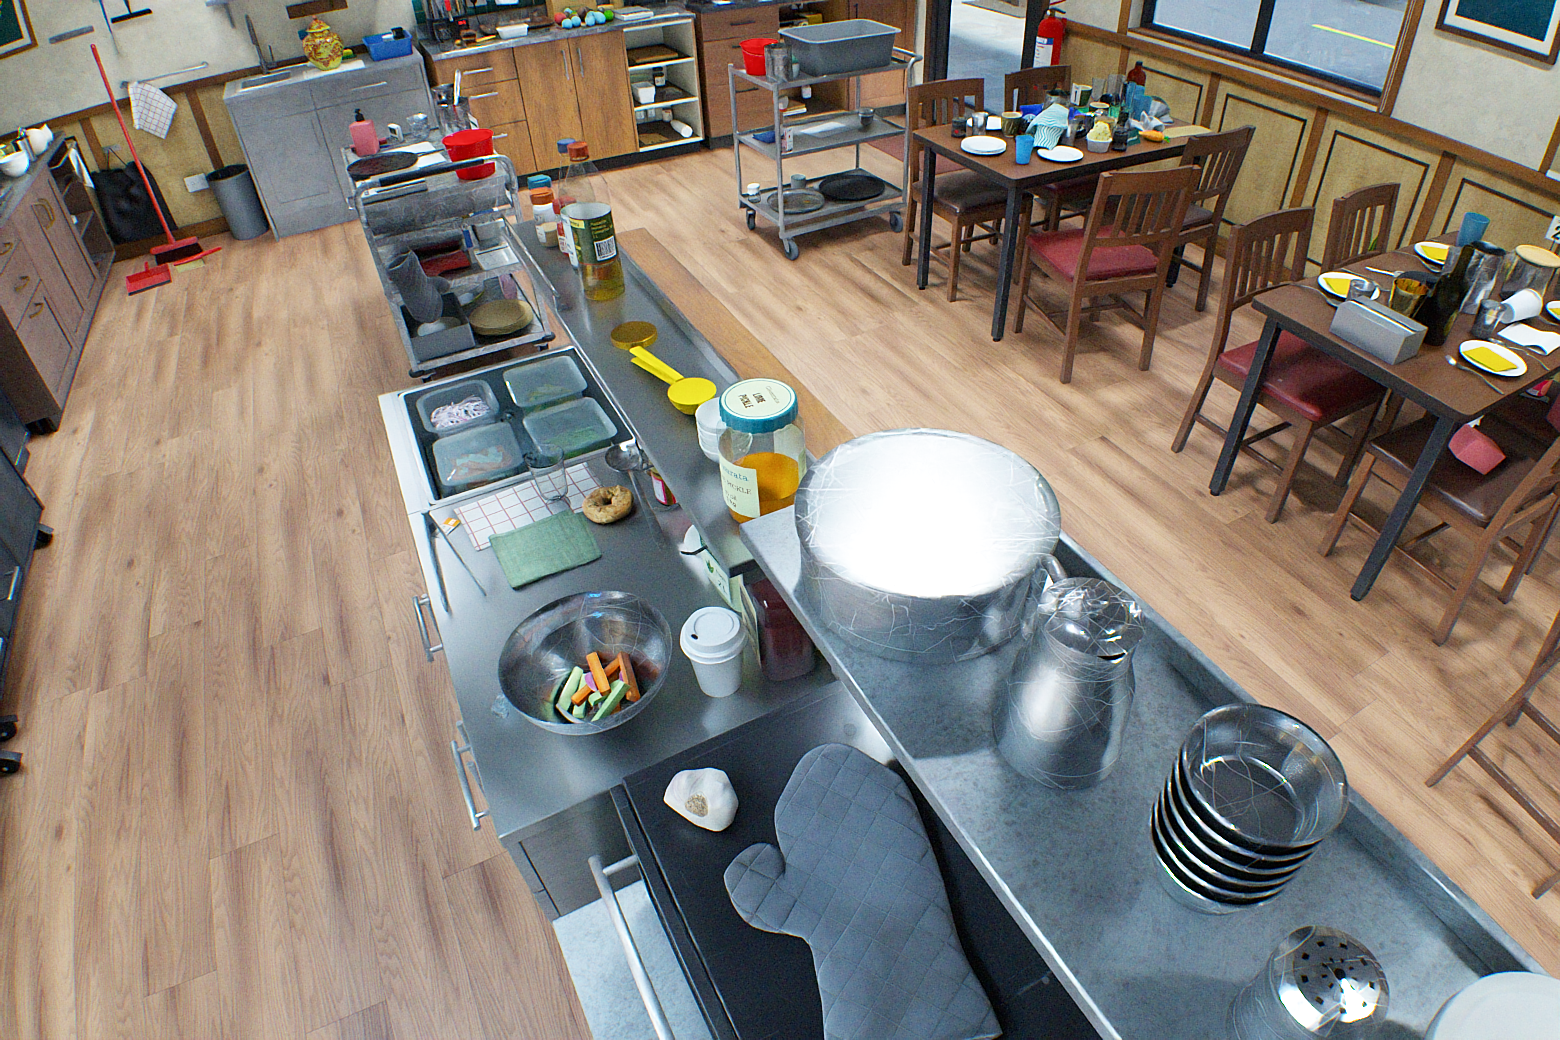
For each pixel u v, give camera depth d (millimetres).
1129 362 3582
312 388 3574
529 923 1846
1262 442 3141
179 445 3283
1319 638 2417
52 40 3977
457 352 3394
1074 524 2816
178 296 4360
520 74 4871
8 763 2074
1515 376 2122
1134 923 489
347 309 4130
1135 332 3774
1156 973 466
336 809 2059
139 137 4504
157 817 2024
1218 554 2694
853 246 4521
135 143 4510
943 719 604
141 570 2727
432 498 1612
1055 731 529
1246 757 483
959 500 668
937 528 644
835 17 5731
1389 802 2005
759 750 885
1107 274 3256
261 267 4583
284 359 3776
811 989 703
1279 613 2496
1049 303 3993
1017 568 609
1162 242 3543
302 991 1713
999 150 3379
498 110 4930
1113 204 3737
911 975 681
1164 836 512
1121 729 538
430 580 1447
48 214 3647
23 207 3447
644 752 1182
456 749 1306
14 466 2696
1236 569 2641
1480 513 2143
